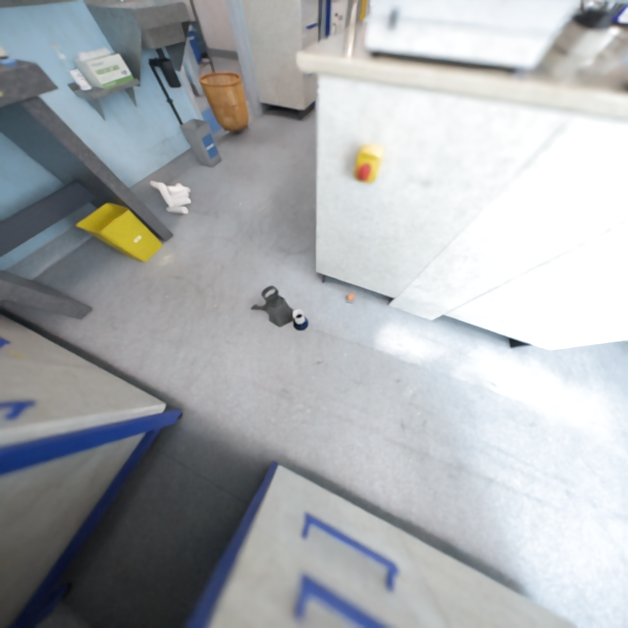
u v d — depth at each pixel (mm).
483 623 395
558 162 367
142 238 1165
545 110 321
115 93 1210
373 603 338
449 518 692
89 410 514
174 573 619
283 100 2229
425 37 326
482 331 1046
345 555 412
